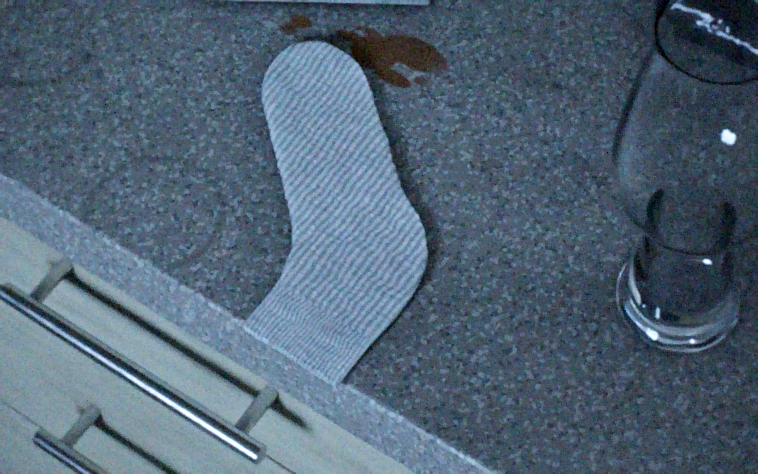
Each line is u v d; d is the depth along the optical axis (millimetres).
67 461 1296
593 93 1139
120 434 1326
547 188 1096
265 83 1141
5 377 1386
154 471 1329
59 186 1101
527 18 1177
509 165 1106
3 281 1290
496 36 1168
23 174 1107
